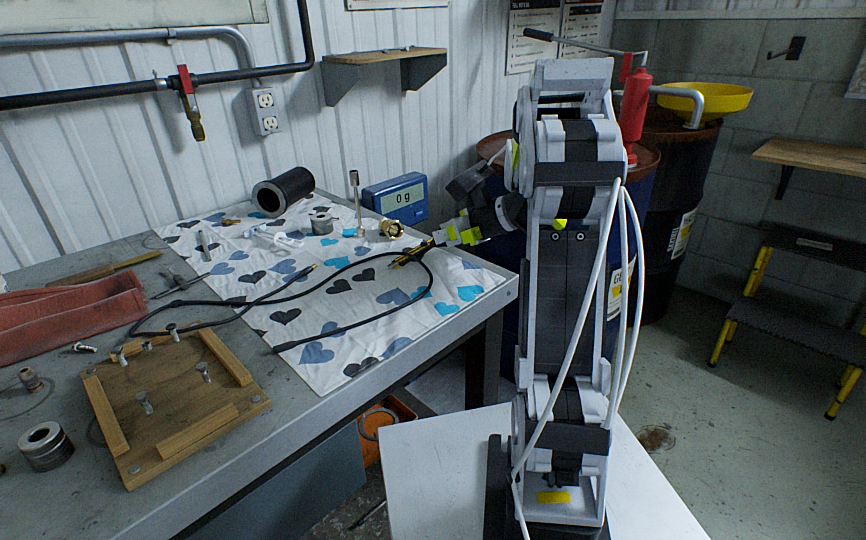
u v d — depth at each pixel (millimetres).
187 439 462
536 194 357
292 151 1168
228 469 463
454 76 1472
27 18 469
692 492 1347
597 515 388
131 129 906
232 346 620
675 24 1894
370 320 654
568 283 385
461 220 707
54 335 642
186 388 537
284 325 656
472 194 714
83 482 446
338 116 1222
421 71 1291
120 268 823
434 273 770
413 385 1655
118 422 495
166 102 932
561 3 1746
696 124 1171
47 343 632
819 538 1222
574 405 372
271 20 1019
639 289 390
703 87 1764
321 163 1242
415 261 808
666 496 493
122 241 922
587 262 381
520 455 388
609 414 349
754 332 1972
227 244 892
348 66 1051
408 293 719
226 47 975
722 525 1260
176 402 518
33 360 608
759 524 1259
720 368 1789
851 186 1685
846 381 1490
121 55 854
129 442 472
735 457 1444
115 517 414
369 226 943
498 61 1597
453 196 676
